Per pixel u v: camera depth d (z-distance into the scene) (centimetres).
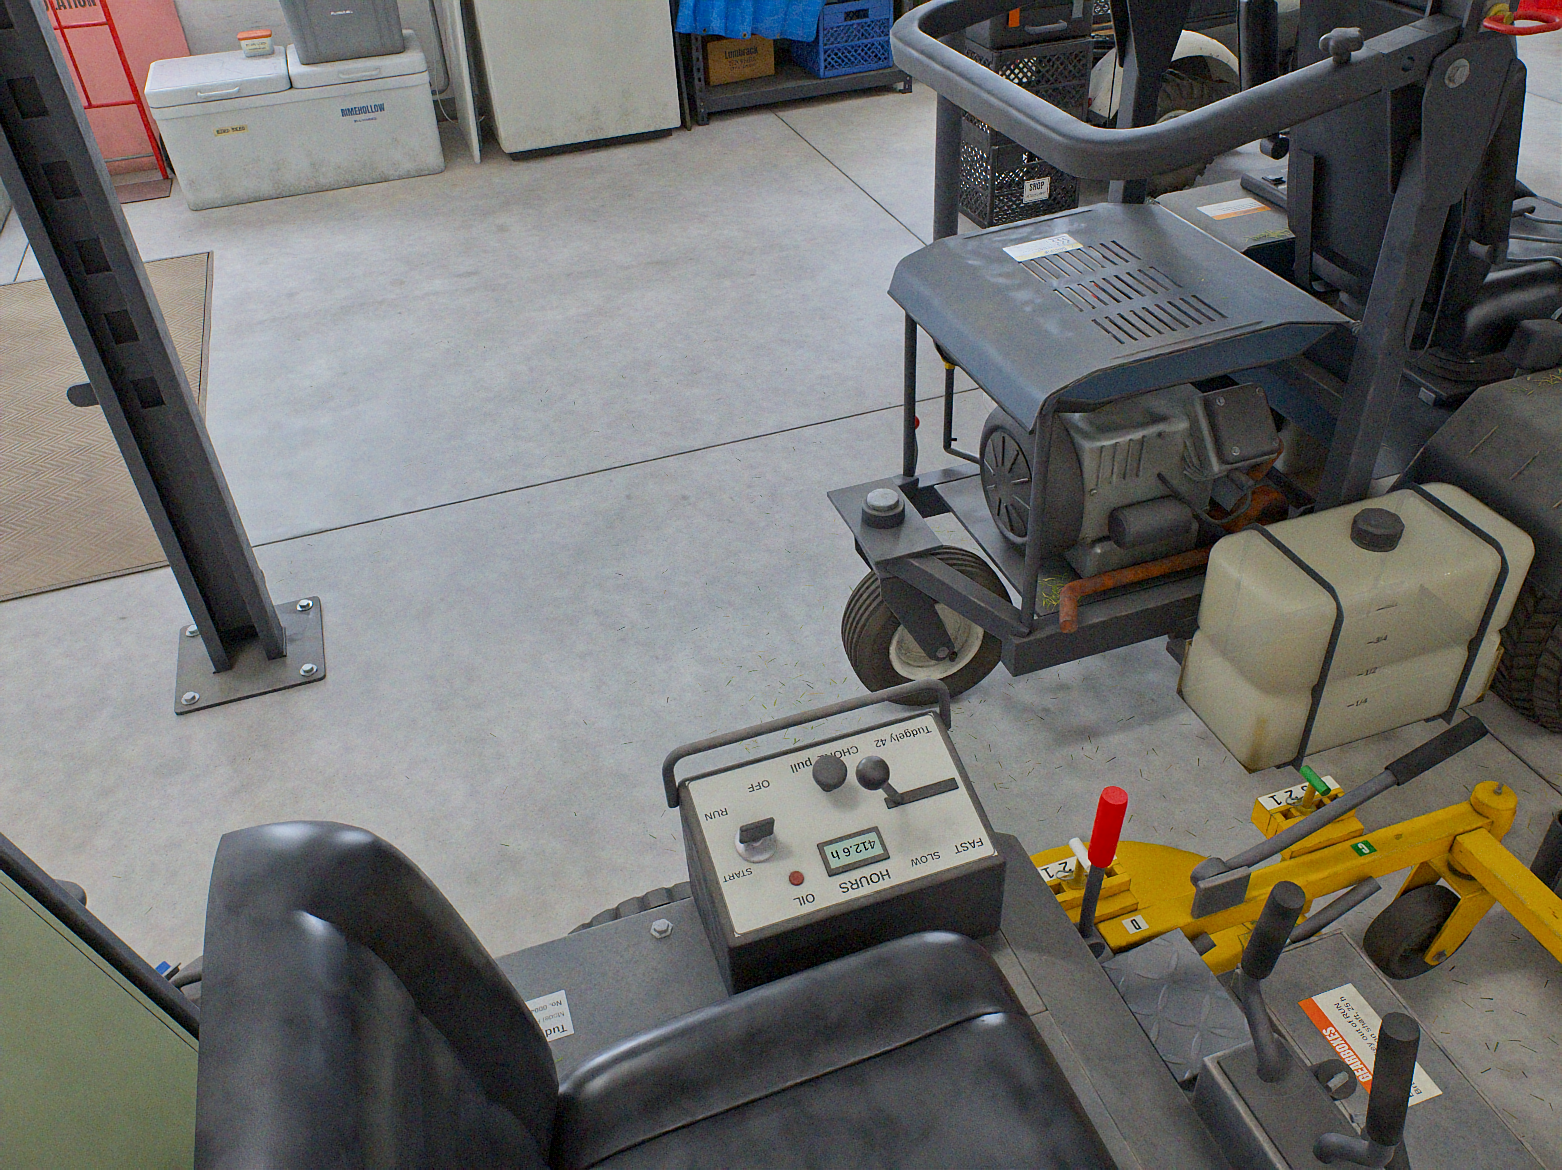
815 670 240.7
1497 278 200.5
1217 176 435.6
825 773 118.1
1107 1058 115.9
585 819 213.2
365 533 285.7
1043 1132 93.8
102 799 222.8
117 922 200.9
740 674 240.8
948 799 121.1
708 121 512.7
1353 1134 106.5
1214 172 438.8
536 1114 91.7
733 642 248.5
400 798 219.3
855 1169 93.6
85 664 253.1
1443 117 153.2
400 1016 73.2
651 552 274.3
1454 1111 137.6
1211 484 204.9
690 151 484.3
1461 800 207.3
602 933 127.1
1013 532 209.6
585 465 304.5
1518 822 203.1
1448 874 171.2
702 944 125.4
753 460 302.6
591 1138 95.9
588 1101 97.1
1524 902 152.9
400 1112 67.5
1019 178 397.6
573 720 232.9
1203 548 208.0
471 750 227.9
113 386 218.7
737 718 231.1
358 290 394.4
